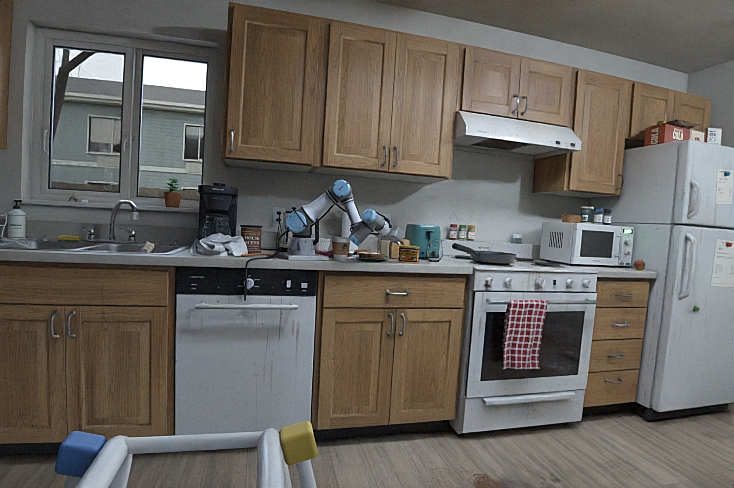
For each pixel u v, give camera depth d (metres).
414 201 2.560
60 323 1.573
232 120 1.936
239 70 1.925
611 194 2.564
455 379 2.045
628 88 2.536
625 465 1.886
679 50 2.684
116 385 1.646
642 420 2.371
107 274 1.605
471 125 2.141
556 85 2.377
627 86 2.508
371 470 1.772
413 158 2.190
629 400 2.363
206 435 0.302
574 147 2.316
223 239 1.823
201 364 1.732
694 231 2.208
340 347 1.882
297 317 1.822
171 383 1.720
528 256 2.731
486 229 2.705
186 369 1.718
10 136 1.977
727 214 2.268
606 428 2.258
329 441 1.990
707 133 2.527
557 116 2.392
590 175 2.489
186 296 1.695
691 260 2.154
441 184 2.597
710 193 2.219
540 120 2.364
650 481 1.760
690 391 2.306
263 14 1.931
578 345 2.194
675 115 2.629
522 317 1.987
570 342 2.276
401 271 1.900
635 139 2.580
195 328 1.714
